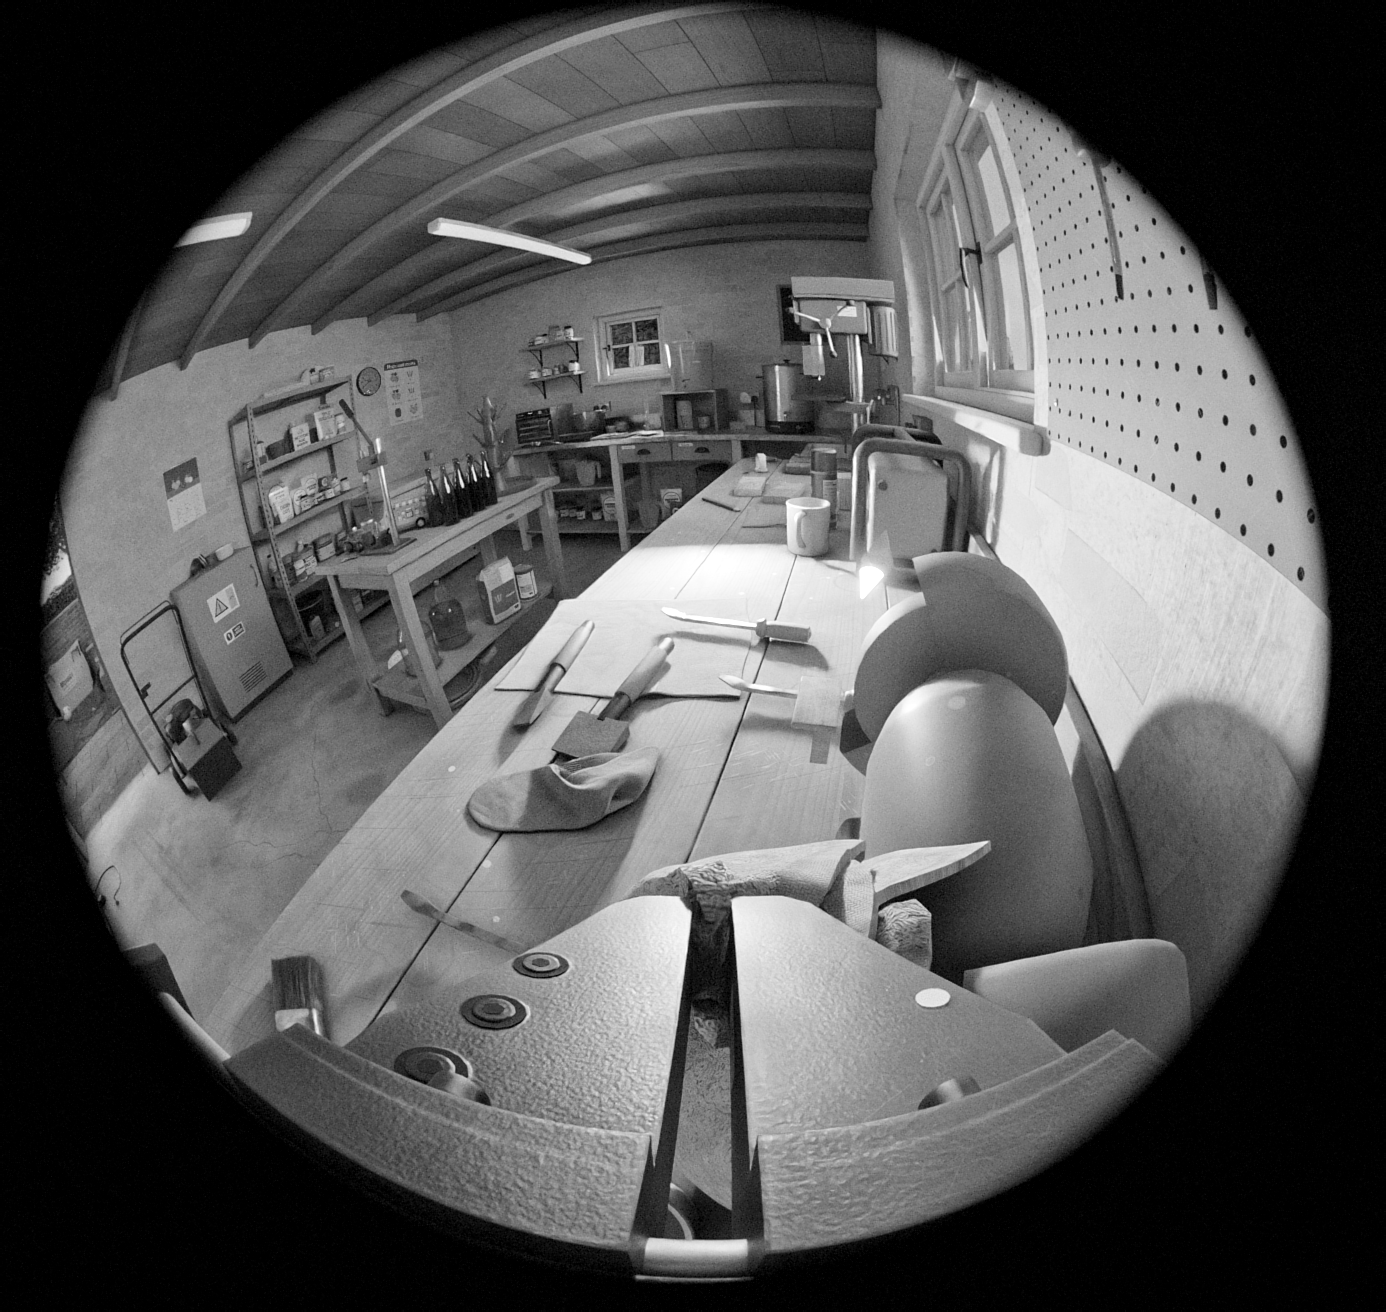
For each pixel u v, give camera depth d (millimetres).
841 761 441
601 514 3938
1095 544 304
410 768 461
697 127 994
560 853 371
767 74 593
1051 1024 56
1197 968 74
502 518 2118
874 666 323
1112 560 274
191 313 851
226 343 1510
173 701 1658
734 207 1789
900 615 302
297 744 1838
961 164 509
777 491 1264
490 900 326
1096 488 292
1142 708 218
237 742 1786
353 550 1706
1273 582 82
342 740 1877
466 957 277
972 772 177
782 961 60
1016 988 70
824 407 3205
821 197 1623
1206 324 75
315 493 2572
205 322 1001
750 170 1414
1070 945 111
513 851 372
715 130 1019
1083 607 330
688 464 3757
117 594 1170
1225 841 96
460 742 499
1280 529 65
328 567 1586
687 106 770
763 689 525
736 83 664
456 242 1706
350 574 1549
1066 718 309
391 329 2953
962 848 138
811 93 642
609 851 373
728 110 855
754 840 373
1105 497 277
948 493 699
